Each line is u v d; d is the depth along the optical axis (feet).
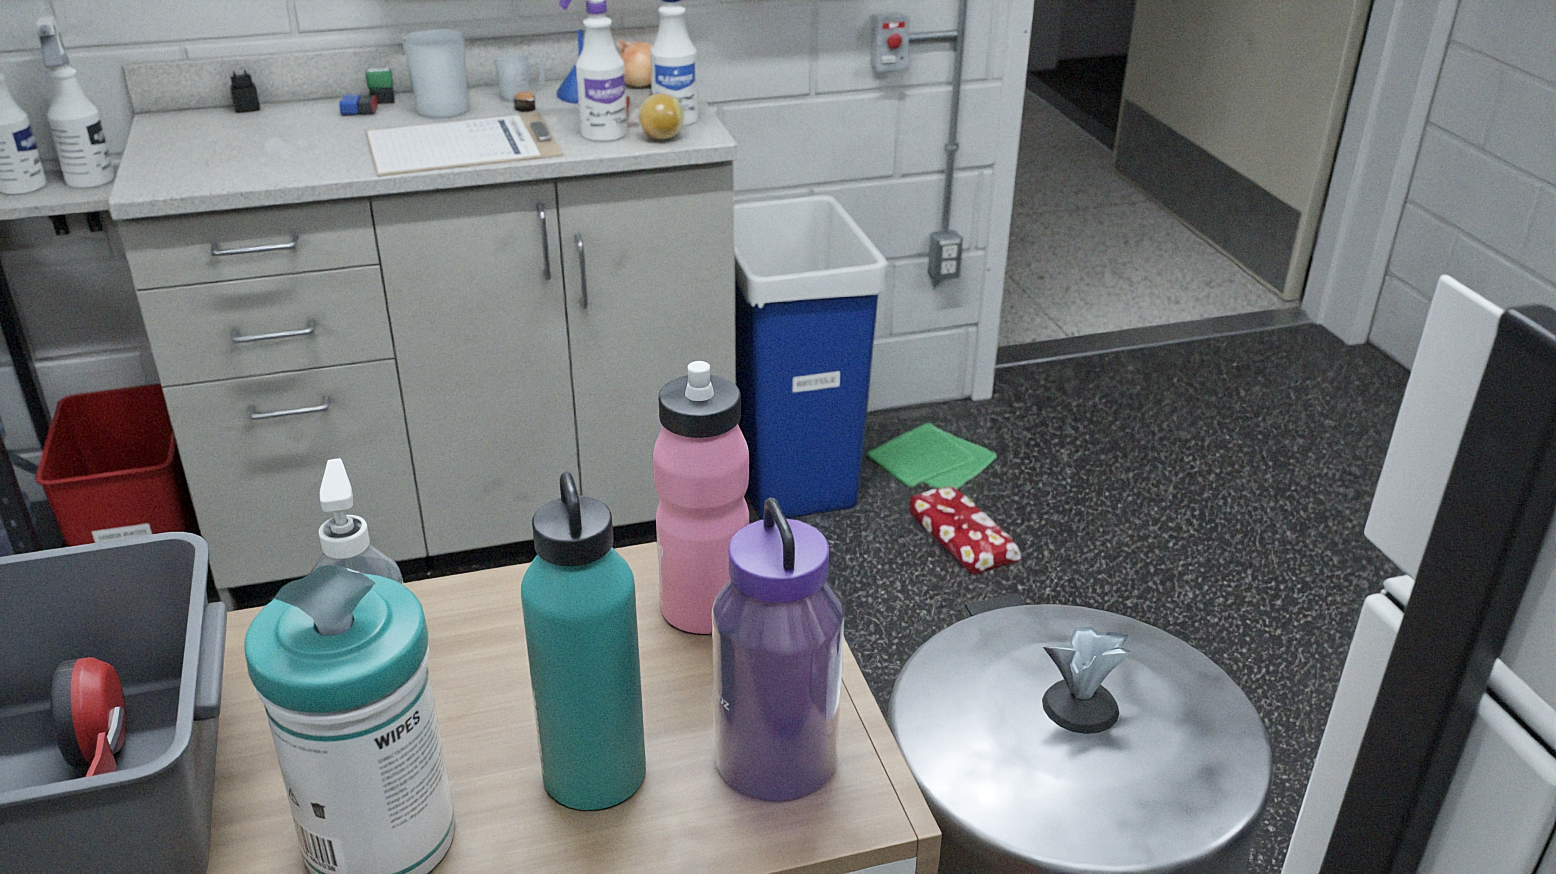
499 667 3.541
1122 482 10.353
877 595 9.192
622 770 3.103
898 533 9.780
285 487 8.451
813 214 9.902
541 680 2.958
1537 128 10.133
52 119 7.973
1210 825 3.658
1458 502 2.081
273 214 7.552
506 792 3.184
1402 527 2.325
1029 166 15.756
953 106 9.851
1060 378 11.665
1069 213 14.628
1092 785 3.721
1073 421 11.082
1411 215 11.530
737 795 3.183
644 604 3.761
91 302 8.919
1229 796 3.739
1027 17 9.681
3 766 3.217
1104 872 3.545
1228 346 12.174
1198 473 10.467
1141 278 13.315
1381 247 11.721
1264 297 12.997
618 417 8.864
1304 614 9.071
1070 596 9.204
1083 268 13.490
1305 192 12.372
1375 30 11.316
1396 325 11.900
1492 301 10.801
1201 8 13.491
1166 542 9.724
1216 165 13.631
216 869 2.989
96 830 2.720
